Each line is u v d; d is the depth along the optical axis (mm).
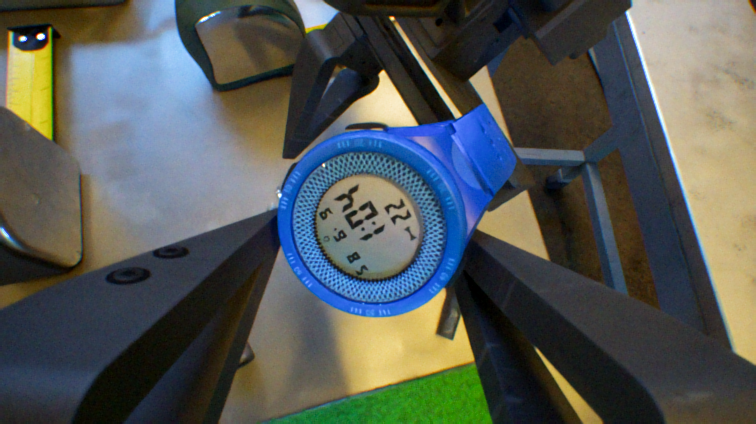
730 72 332
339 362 224
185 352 80
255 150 264
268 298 231
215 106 272
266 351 221
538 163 1083
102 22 284
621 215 1271
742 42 347
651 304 1175
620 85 352
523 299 73
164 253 70
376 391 217
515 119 1354
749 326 251
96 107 260
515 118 1355
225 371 80
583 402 232
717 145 301
